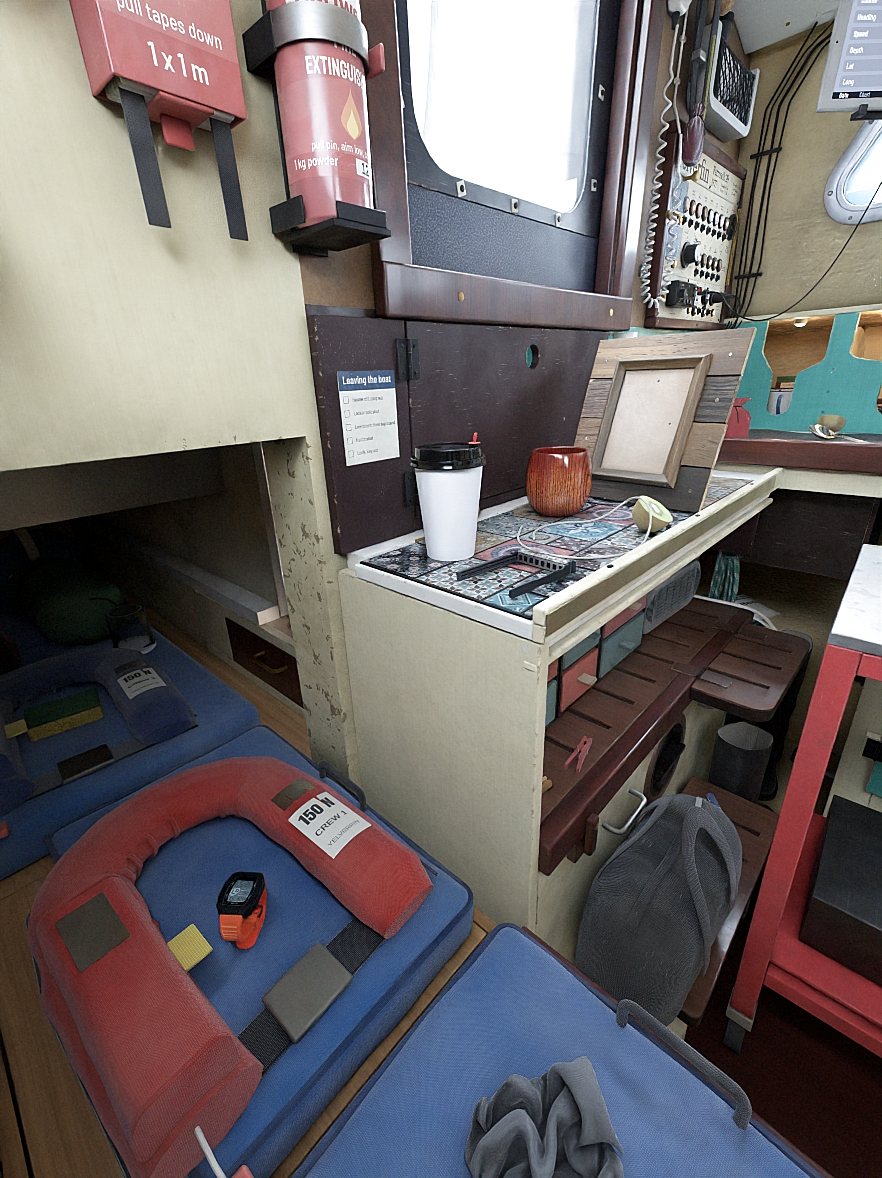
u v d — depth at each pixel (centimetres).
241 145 50.3
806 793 67.7
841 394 134.3
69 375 44.9
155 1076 38.9
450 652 59.2
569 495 79.4
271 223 53.4
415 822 76.3
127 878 60.8
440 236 74.5
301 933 58.2
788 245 133.4
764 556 124.1
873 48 96.2
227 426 55.5
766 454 107.5
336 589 71.4
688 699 91.3
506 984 52.9
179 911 61.3
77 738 91.2
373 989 53.1
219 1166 39.7
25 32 38.8
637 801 88.3
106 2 37.9
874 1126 80.0
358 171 50.0
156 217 43.9
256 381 56.6
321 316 58.7
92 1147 48.7
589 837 67.0
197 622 134.6
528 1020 50.0
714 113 109.3
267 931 58.6
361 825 64.1
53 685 102.2
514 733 55.9
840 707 62.1
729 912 75.1
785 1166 41.1
